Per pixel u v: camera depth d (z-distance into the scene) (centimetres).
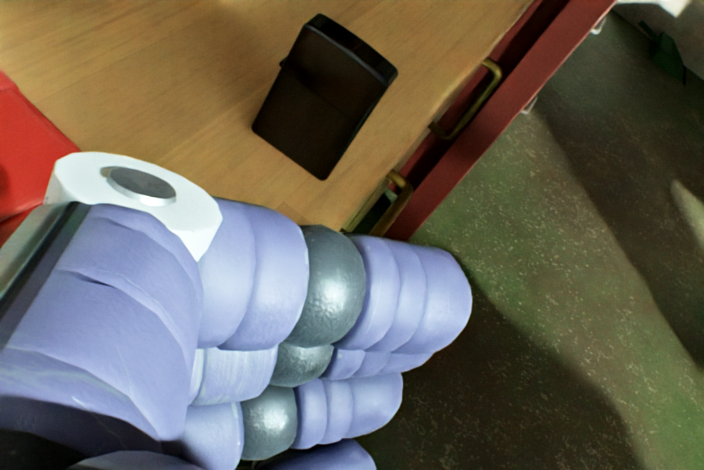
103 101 25.6
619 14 343.3
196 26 30.8
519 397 155.9
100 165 5.8
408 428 137.0
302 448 9.9
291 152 28.0
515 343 166.0
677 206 248.1
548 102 250.3
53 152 19.7
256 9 33.7
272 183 27.1
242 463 117.1
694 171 272.9
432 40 40.1
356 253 6.9
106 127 24.9
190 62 29.1
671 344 195.4
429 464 134.2
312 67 25.4
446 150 148.0
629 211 229.9
